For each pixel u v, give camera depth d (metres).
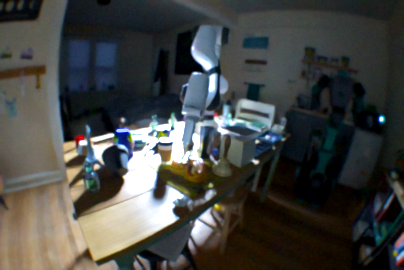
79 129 2.850
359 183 1.451
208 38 0.673
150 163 0.657
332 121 1.270
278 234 1.055
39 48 0.896
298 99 2.145
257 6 2.398
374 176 1.323
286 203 1.437
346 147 1.774
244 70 3.108
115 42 4.283
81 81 3.869
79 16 2.643
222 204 0.855
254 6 2.424
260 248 0.937
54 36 0.963
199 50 0.677
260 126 1.281
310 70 2.237
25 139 0.979
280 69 2.605
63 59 3.176
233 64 3.255
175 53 4.449
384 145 1.252
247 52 2.984
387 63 1.237
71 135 2.506
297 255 0.822
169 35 4.531
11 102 0.799
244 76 3.133
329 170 1.850
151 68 5.432
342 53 1.781
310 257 0.776
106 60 4.270
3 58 0.613
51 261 0.497
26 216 0.698
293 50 2.363
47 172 1.202
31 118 1.007
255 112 3.099
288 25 2.284
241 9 2.665
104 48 4.089
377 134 1.334
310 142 2.082
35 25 0.771
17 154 0.913
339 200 1.375
